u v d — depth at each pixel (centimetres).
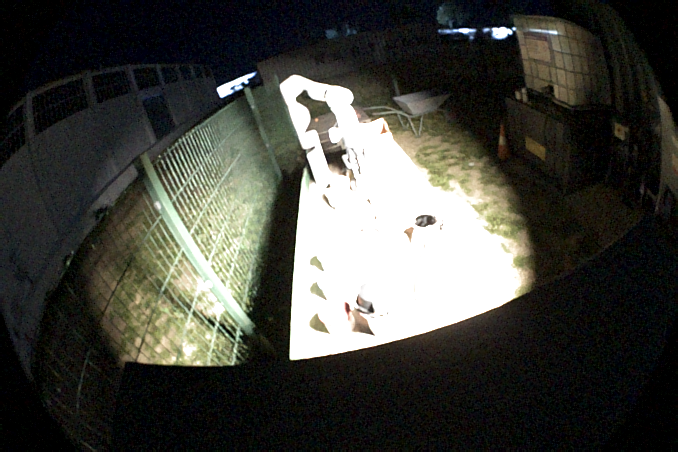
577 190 220.2
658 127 81.2
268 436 15.3
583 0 101.0
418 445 12.6
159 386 19.9
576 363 11.9
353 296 98.0
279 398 18.1
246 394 18.8
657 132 88.1
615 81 146.7
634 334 9.2
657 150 101.8
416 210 128.3
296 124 142.1
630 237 16.5
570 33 134.6
